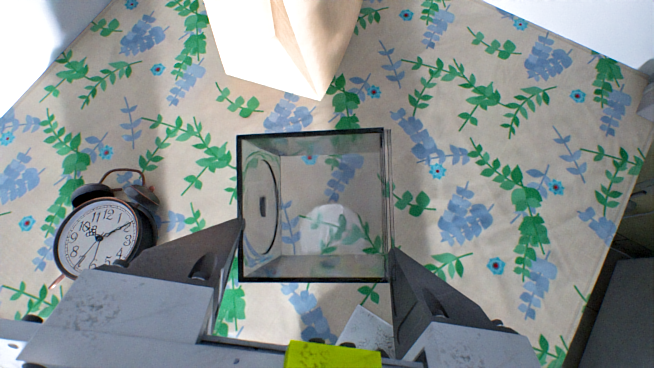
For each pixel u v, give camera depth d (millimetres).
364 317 456
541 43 575
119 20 615
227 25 468
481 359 123
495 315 460
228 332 464
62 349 91
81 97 573
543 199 501
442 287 162
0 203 525
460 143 530
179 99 566
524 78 558
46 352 90
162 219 510
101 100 570
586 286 466
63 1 560
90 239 463
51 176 535
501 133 532
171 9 618
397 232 495
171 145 543
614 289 1189
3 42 517
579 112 538
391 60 574
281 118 551
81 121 560
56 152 546
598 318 1188
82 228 469
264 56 537
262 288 479
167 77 578
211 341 119
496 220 495
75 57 596
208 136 546
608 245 480
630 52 537
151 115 559
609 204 496
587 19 531
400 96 555
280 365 103
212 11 436
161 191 523
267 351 122
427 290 156
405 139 534
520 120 537
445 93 554
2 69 534
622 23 508
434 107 548
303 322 465
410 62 572
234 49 517
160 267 124
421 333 137
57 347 91
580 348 1216
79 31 606
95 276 110
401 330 157
